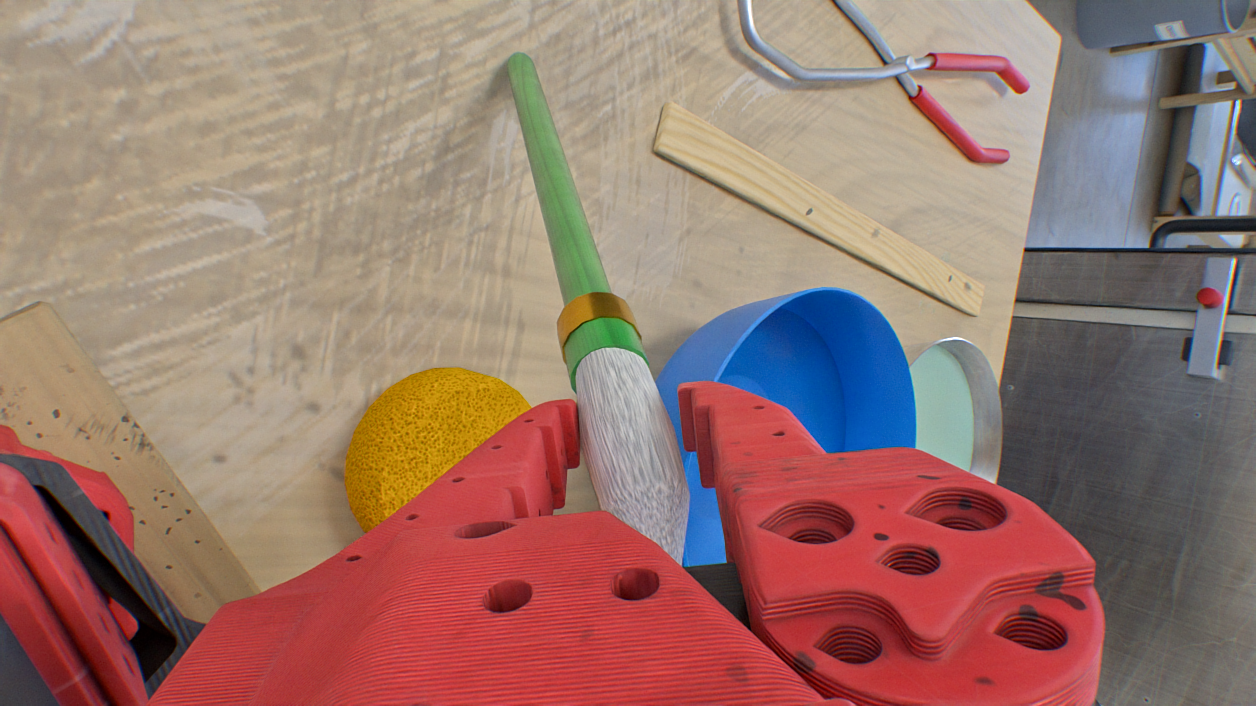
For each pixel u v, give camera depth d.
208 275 0.216
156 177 0.206
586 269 0.155
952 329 0.487
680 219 0.328
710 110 0.332
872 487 0.054
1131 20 2.377
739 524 0.052
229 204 0.218
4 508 0.097
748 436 0.097
